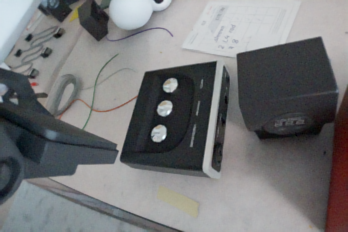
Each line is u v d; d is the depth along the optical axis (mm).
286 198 184
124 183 274
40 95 544
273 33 269
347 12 234
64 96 449
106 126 340
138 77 357
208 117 214
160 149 231
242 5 319
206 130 209
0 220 1702
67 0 704
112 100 362
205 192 222
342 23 231
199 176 219
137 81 354
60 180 335
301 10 266
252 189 201
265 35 273
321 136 192
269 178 198
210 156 195
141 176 267
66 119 405
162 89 270
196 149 205
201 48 316
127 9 371
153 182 256
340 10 239
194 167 198
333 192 146
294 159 195
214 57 300
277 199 187
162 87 271
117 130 324
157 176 257
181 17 380
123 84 368
